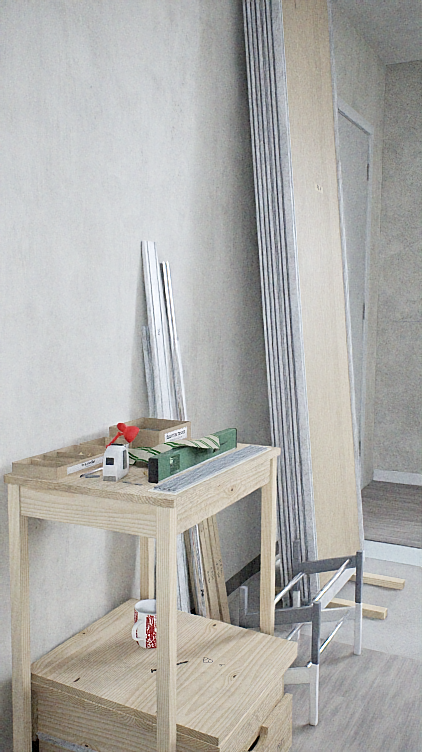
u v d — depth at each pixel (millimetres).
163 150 2120
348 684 2146
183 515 1439
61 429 1769
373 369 4447
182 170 2225
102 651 1746
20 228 1602
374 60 4068
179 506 1422
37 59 1623
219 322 2511
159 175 2107
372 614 2595
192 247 2308
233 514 2706
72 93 1737
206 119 2345
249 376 2768
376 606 2626
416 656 2318
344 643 2399
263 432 2924
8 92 1548
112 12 1863
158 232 2120
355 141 3841
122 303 1973
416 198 4282
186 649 1773
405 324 4381
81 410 1836
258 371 2843
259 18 2426
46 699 1660
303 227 2567
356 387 4133
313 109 2708
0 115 1531
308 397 2554
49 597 1765
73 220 1766
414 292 4339
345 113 3622
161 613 1407
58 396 1751
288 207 2444
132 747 1562
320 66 2799
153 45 2042
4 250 1562
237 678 1653
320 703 2044
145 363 2070
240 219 2617
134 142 1983
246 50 2461
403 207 4320
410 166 4280
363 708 2022
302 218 2561
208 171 2377
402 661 2285
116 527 1441
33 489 1528
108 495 1434
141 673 1656
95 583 1934
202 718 1496
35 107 1625
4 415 1590
